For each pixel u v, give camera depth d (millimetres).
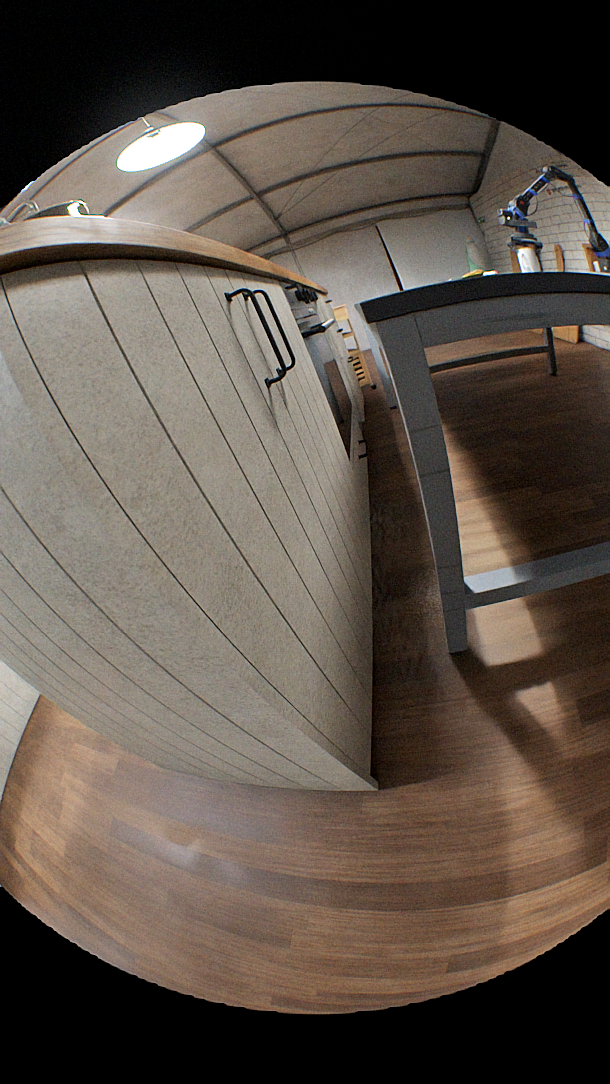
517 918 234
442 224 3095
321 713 397
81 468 153
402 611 909
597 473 970
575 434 1195
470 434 1510
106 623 235
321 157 1859
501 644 713
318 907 397
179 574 219
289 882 457
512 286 263
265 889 451
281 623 351
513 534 948
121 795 711
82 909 349
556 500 970
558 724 513
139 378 205
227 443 320
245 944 331
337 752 416
